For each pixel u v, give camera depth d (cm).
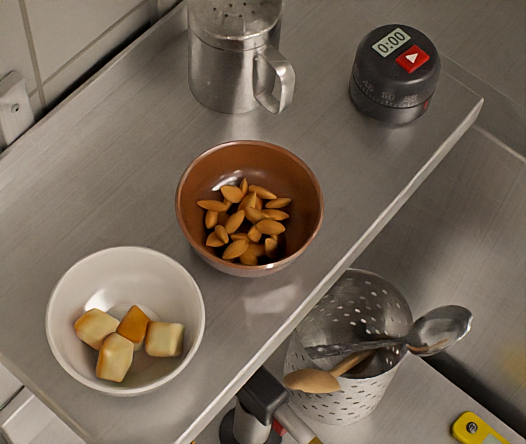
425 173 68.6
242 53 63.6
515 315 91.1
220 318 61.5
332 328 110.4
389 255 101.3
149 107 70.2
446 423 104.5
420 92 66.0
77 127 69.3
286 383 78.9
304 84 71.3
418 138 68.7
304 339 109.8
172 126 69.3
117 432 57.5
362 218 65.2
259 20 62.6
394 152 68.0
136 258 60.0
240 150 64.0
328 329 110.4
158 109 70.1
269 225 61.7
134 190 66.5
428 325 89.0
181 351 58.3
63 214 65.5
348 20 74.6
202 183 64.4
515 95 78.3
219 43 63.0
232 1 63.1
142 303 61.3
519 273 85.9
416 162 67.6
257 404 88.7
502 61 80.3
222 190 63.1
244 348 60.4
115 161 67.8
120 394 55.2
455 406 105.5
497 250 86.1
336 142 68.5
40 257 63.8
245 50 63.5
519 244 83.0
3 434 98.3
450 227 89.3
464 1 83.9
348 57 72.6
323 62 72.4
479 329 97.9
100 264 60.0
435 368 111.3
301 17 74.8
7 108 62.1
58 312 58.4
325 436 104.0
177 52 72.9
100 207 65.8
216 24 62.5
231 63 64.5
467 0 84.0
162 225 65.0
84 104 68.7
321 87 71.1
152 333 58.1
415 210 91.7
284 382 79.5
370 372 107.5
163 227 65.0
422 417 104.9
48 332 56.6
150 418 58.0
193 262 63.6
